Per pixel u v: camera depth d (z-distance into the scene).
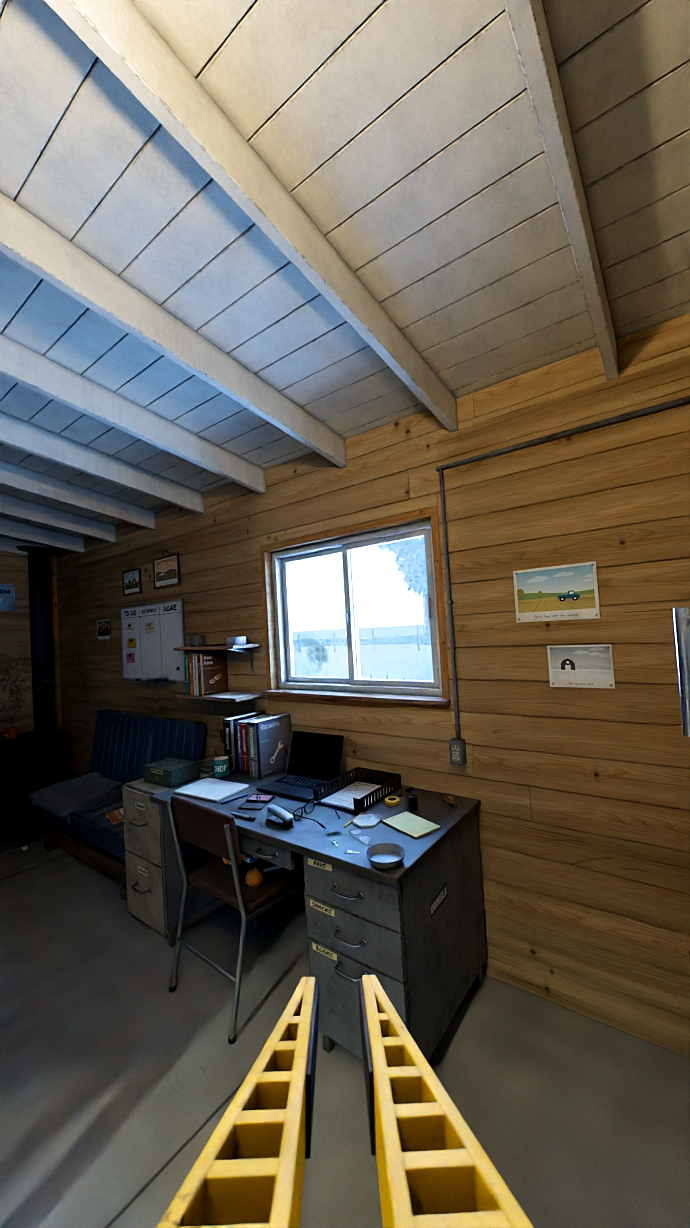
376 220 1.208
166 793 2.207
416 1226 0.060
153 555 3.437
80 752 4.230
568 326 1.547
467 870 1.780
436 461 2.027
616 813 1.611
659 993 1.535
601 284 1.307
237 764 2.487
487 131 1.002
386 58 0.887
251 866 2.046
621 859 1.602
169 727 3.097
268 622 2.689
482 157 1.053
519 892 1.817
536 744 1.775
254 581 2.754
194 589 3.124
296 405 2.038
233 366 1.753
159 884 2.251
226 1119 0.079
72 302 1.504
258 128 1.009
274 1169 0.069
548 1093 1.407
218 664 2.841
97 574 3.992
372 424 2.181
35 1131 1.375
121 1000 1.874
